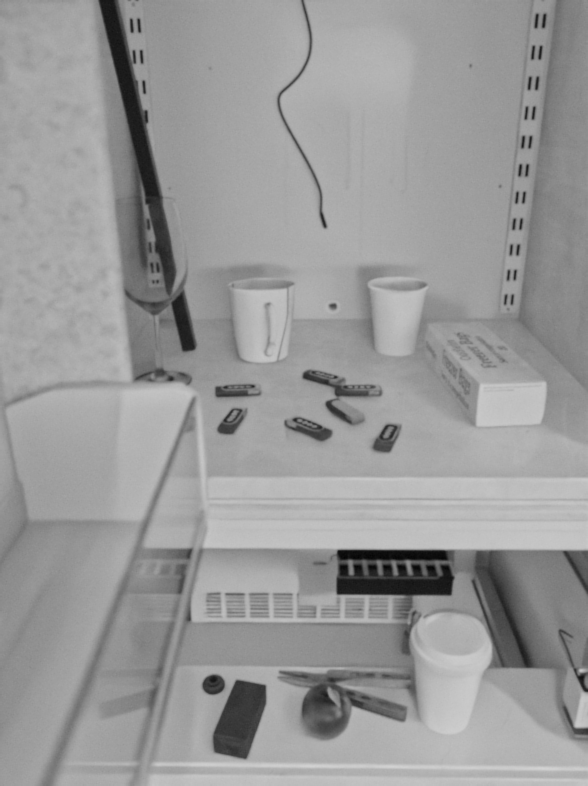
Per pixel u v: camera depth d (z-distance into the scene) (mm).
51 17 351
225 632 1331
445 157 1007
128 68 828
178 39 956
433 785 767
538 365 902
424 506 642
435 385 842
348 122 992
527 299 1050
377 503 647
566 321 893
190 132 1001
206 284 1085
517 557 1114
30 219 390
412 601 1326
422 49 955
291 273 1076
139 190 1034
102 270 400
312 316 1102
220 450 690
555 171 932
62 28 353
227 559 1298
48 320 412
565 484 635
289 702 857
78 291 405
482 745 798
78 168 379
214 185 1029
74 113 368
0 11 351
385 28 946
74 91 364
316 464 662
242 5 939
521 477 636
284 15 943
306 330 1047
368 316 1100
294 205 1037
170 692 873
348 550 1267
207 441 709
